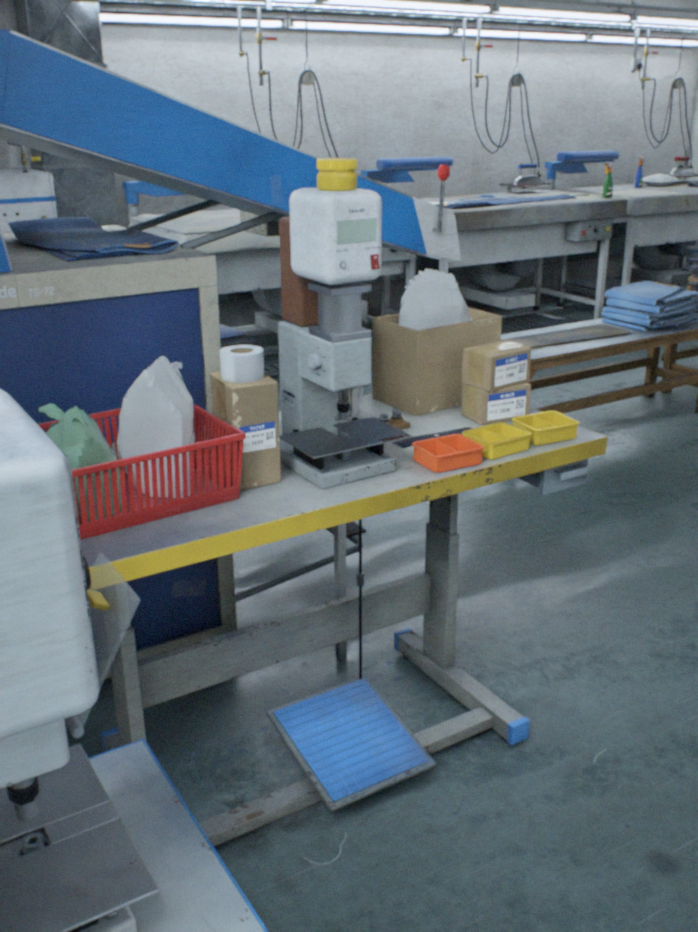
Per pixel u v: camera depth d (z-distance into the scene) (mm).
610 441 4184
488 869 1850
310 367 1720
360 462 1778
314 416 1844
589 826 1958
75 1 4695
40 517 610
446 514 2254
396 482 1757
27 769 721
